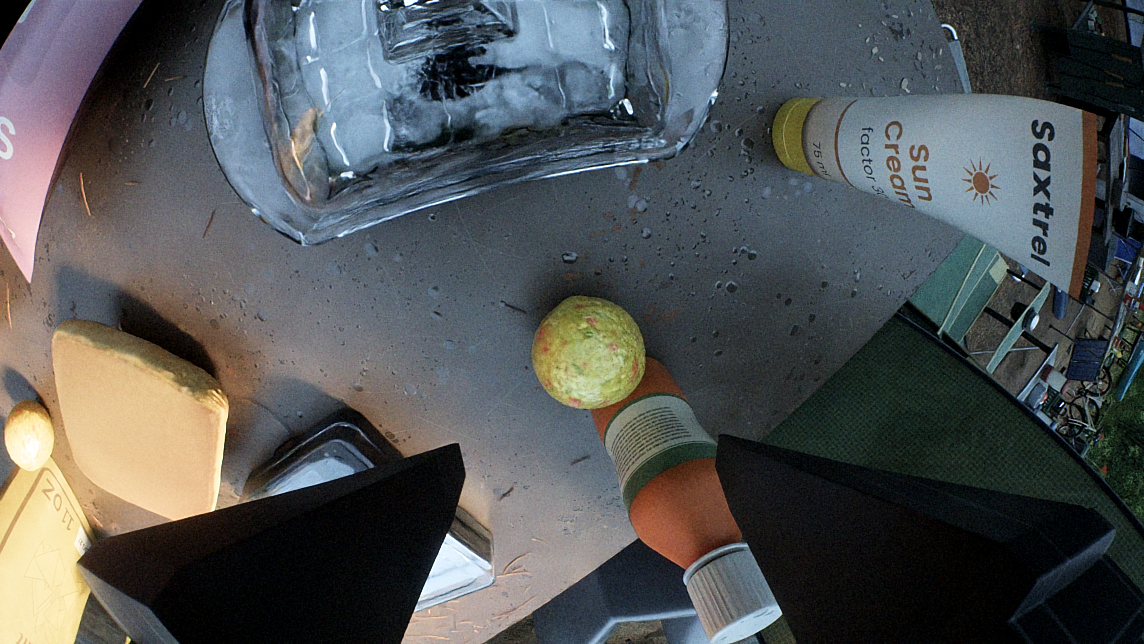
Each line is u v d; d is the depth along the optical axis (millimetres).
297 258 134
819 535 59
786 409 272
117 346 91
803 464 66
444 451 88
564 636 1243
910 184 105
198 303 125
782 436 378
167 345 127
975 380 263
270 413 169
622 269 181
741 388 247
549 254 168
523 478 243
